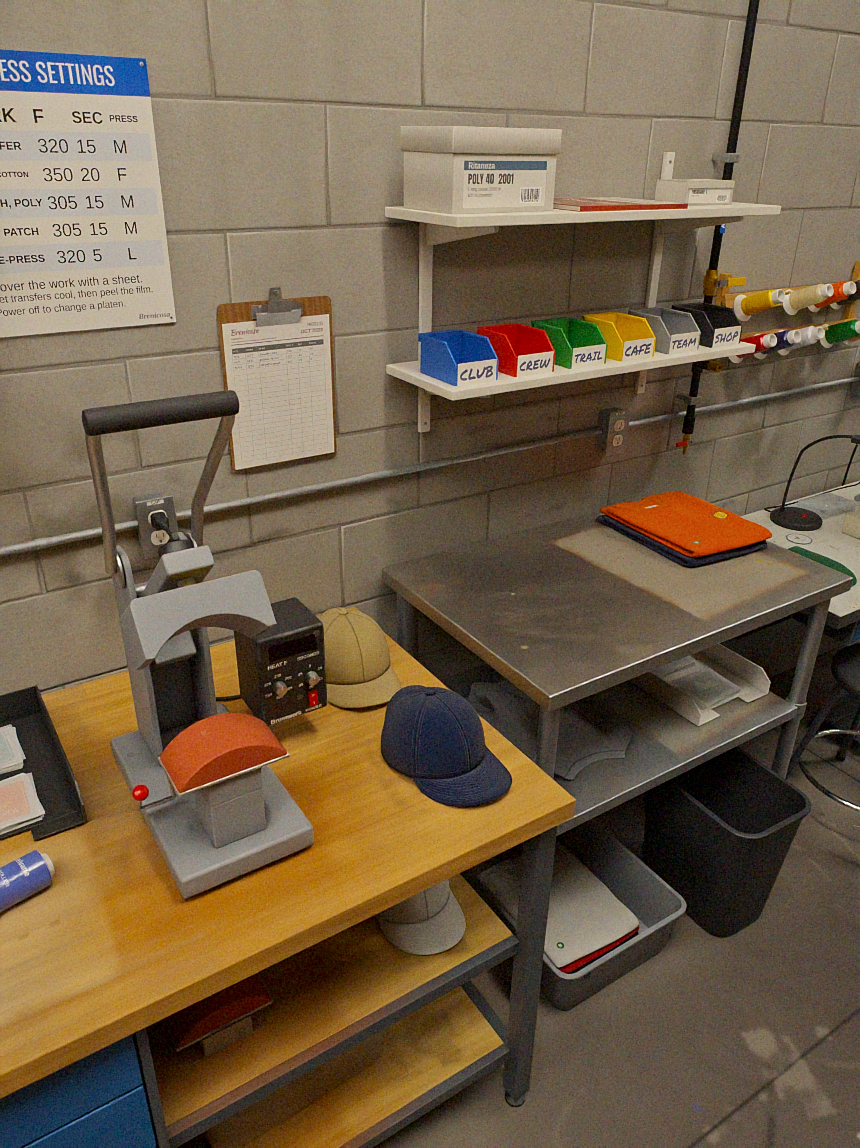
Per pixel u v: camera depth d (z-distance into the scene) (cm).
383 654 167.3
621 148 190.5
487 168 149.4
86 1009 104.7
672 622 176.1
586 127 183.4
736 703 211.3
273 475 174.6
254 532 177.3
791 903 225.6
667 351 189.8
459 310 183.5
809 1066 185.7
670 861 221.0
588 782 184.2
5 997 106.0
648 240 205.0
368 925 159.5
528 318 194.6
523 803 138.7
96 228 139.1
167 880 123.1
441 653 220.9
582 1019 194.7
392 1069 166.9
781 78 208.3
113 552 122.4
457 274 179.9
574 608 180.6
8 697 152.5
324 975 149.8
